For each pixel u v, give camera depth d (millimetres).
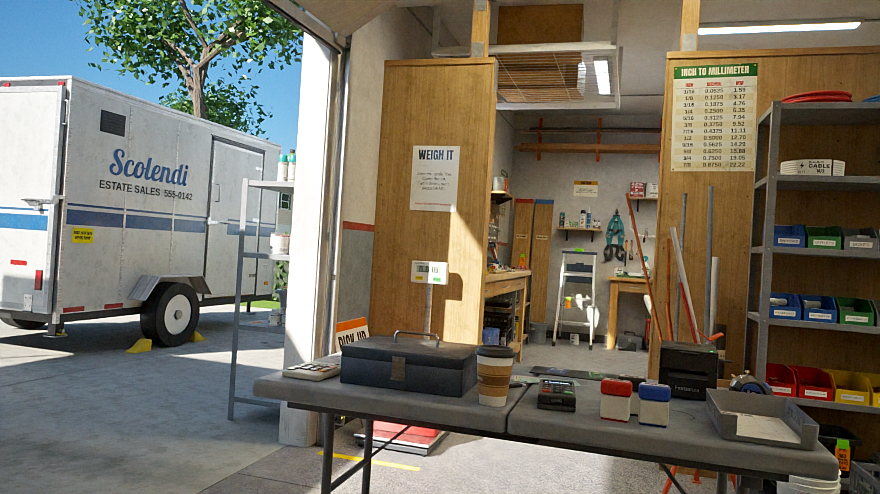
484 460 3200
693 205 3399
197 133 6246
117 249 5354
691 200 3403
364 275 3834
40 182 4819
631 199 7706
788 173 2987
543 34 4052
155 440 3195
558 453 3386
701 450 1185
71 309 4938
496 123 7196
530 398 1440
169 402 3921
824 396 2876
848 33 4752
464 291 3757
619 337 7640
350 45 3259
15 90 4911
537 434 1275
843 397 2854
